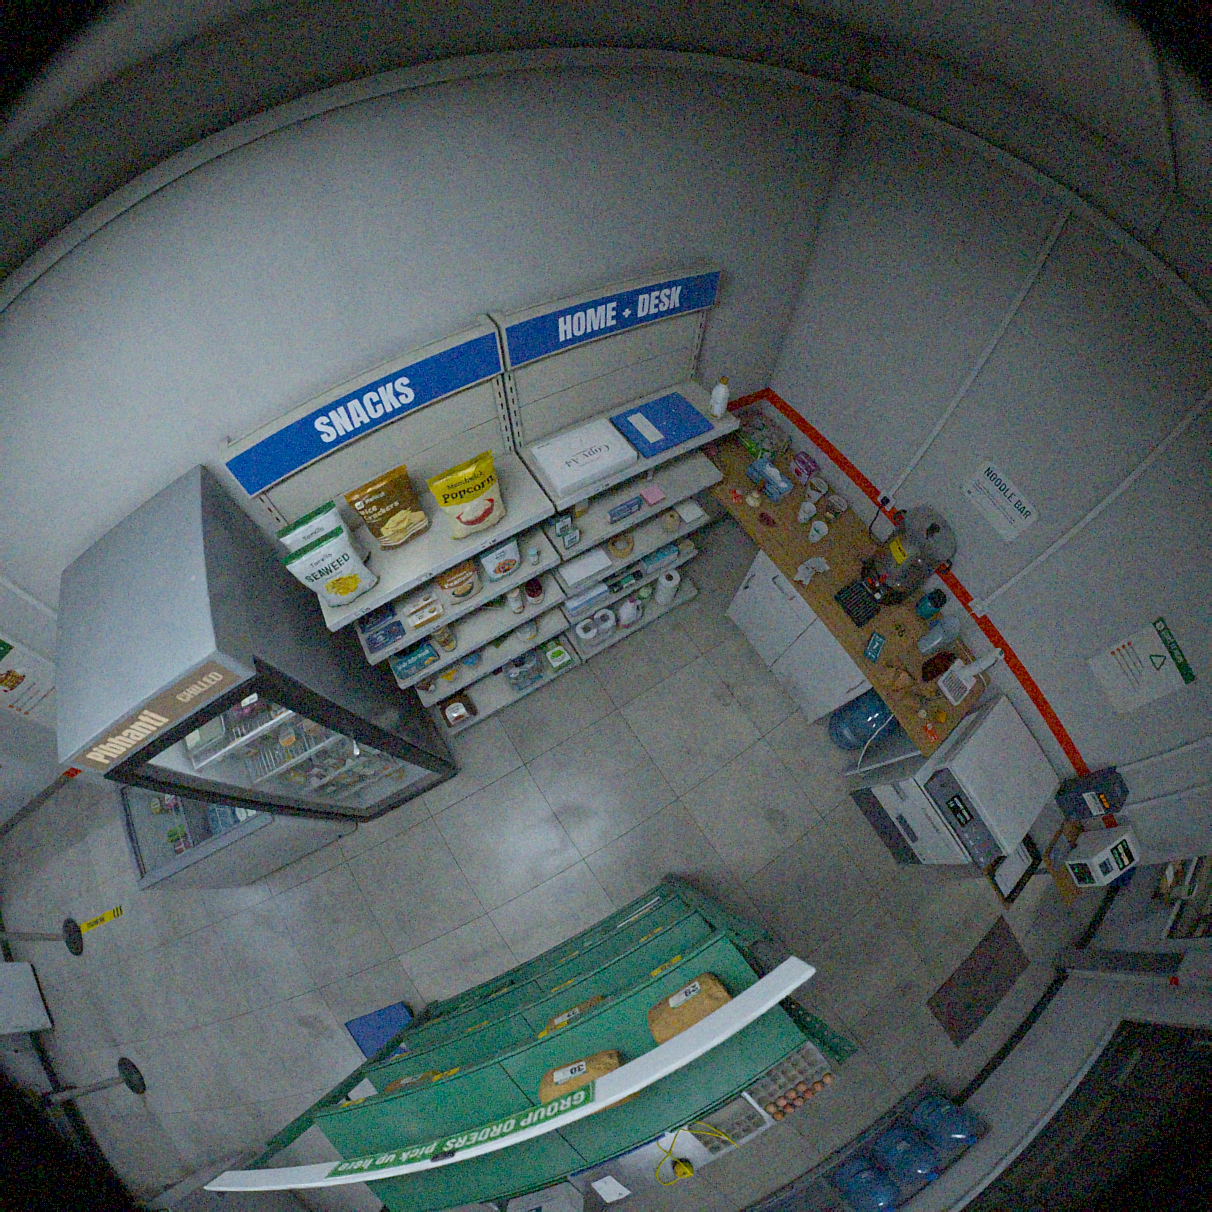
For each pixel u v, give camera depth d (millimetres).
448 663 1985
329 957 1904
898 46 711
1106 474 1033
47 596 807
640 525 2297
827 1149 1376
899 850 2145
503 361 1302
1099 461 1040
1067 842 1459
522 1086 810
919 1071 1583
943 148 896
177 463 931
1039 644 1551
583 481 1559
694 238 1339
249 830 1479
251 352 874
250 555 1098
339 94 501
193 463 968
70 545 798
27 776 1668
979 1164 795
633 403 1791
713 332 1790
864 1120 1457
